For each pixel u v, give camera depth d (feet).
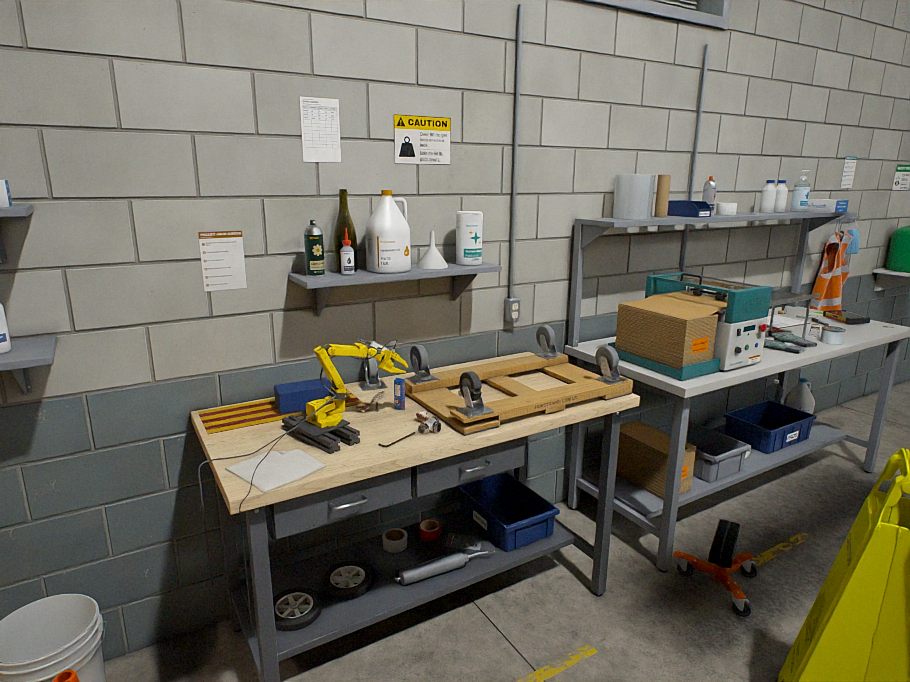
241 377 7.078
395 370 6.517
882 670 5.548
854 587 5.506
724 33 9.949
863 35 12.018
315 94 6.771
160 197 6.217
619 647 7.296
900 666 5.444
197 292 6.602
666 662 7.075
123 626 7.051
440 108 7.605
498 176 8.291
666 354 8.198
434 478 6.152
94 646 6.019
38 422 6.100
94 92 5.707
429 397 7.091
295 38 6.523
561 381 7.926
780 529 9.774
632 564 8.862
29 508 6.243
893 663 5.476
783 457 10.857
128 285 6.235
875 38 12.262
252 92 6.441
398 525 8.791
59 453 6.264
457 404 6.881
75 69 5.592
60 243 5.846
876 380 15.976
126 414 6.514
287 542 7.923
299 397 6.797
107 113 5.799
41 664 5.593
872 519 5.450
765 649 7.282
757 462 10.658
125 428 6.542
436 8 7.275
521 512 8.985
